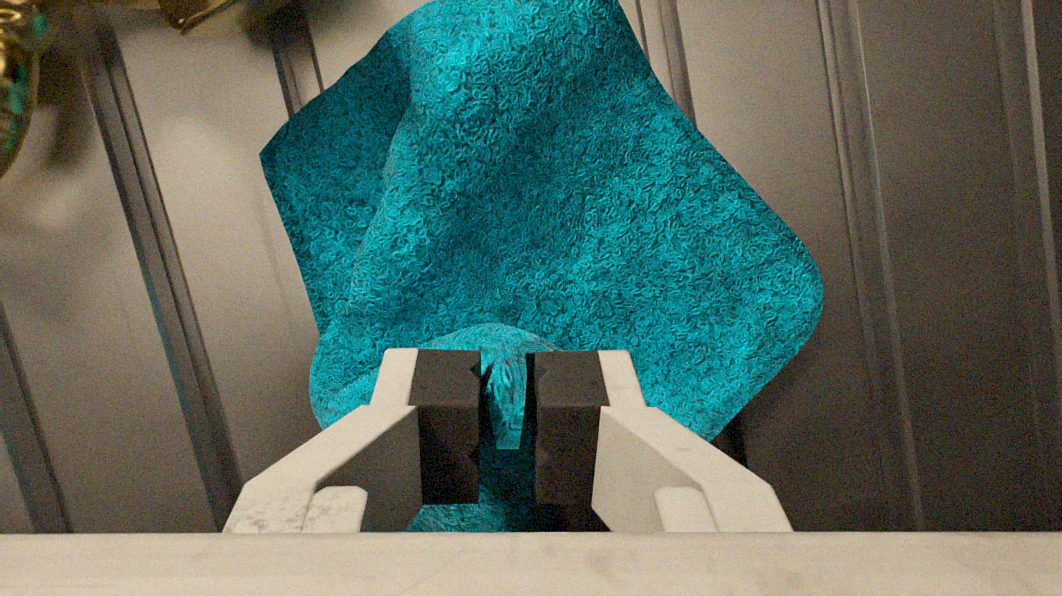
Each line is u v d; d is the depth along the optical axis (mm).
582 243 193
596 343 198
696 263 197
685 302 199
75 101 185
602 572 59
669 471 85
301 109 179
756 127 197
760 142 198
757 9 193
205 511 203
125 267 192
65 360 194
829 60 208
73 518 201
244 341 197
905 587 59
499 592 57
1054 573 60
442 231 174
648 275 197
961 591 58
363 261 175
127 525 202
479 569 59
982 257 206
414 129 169
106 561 59
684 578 59
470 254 181
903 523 227
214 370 197
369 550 61
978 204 204
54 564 58
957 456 215
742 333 200
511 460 125
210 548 61
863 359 209
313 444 85
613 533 65
